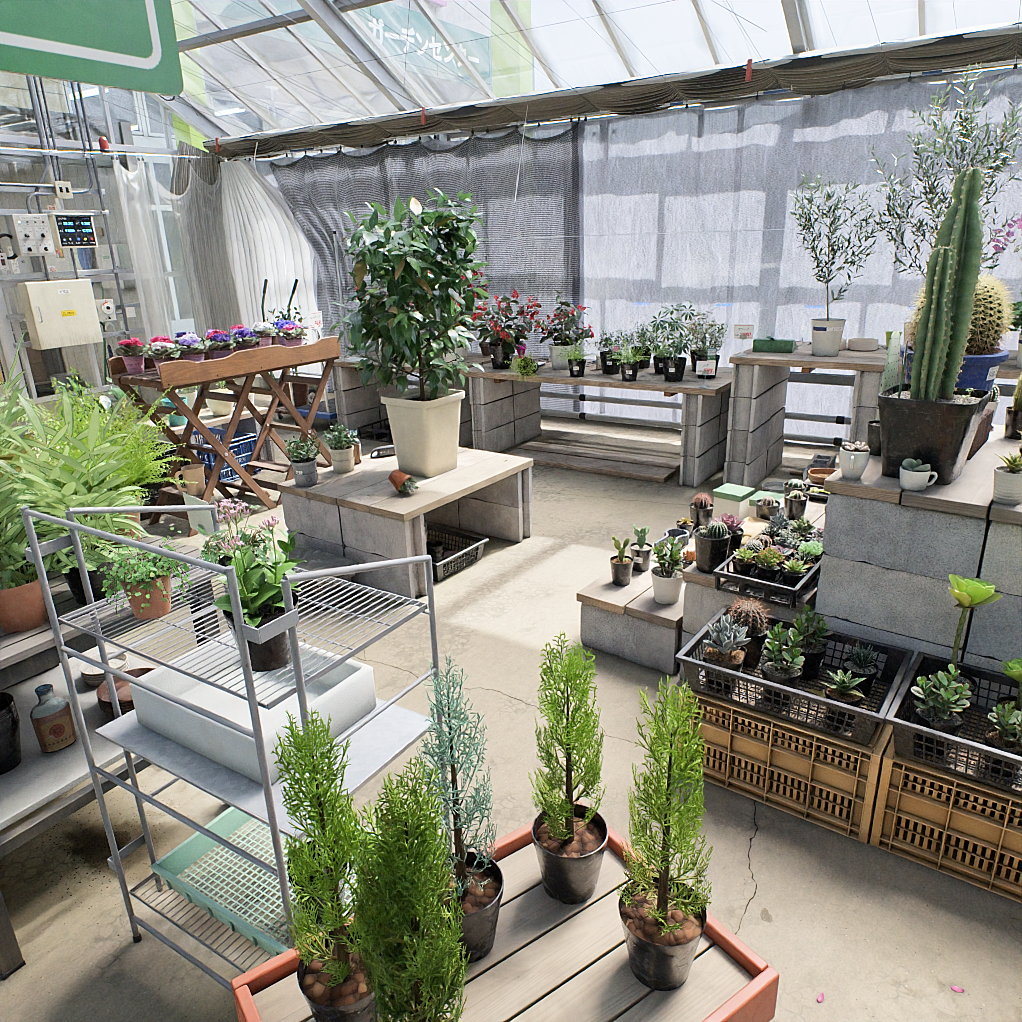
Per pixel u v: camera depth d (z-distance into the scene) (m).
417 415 3.472
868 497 2.081
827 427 5.120
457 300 3.394
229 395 4.310
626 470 4.922
